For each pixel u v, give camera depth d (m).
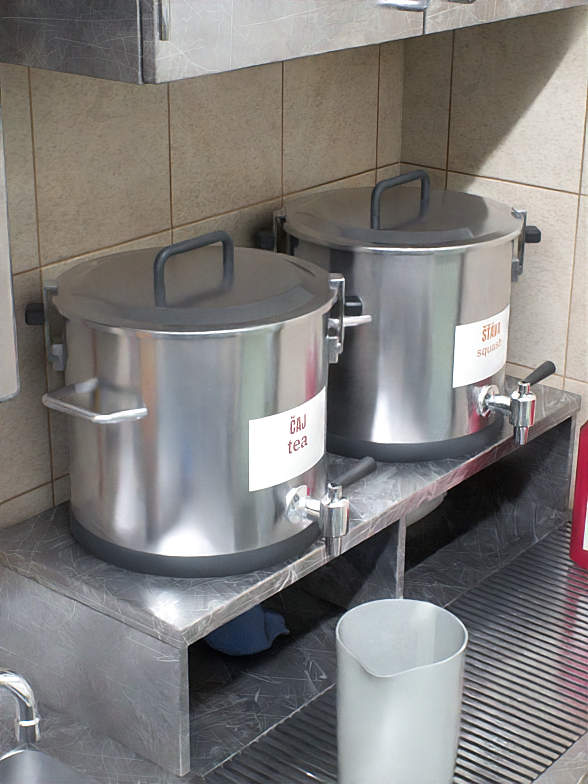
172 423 1.478
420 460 1.820
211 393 1.467
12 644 1.645
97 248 1.700
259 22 1.343
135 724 1.540
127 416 1.462
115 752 1.555
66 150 1.625
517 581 1.908
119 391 1.484
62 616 1.568
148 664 1.496
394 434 1.807
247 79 1.834
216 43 1.305
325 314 1.551
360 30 1.466
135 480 1.513
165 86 1.723
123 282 1.543
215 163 1.825
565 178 1.976
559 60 1.932
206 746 1.566
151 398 1.472
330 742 1.575
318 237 1.751
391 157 2.123
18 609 1.617
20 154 1.574
